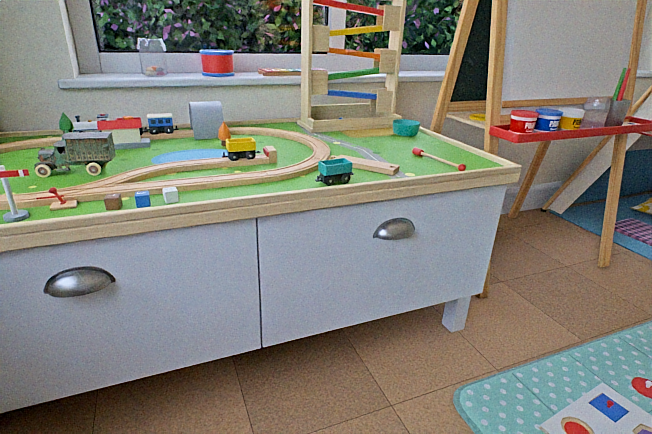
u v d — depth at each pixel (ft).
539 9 3.748
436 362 3.438
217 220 2.314
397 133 3.952
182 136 3.619
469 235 3.212
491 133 3.797
